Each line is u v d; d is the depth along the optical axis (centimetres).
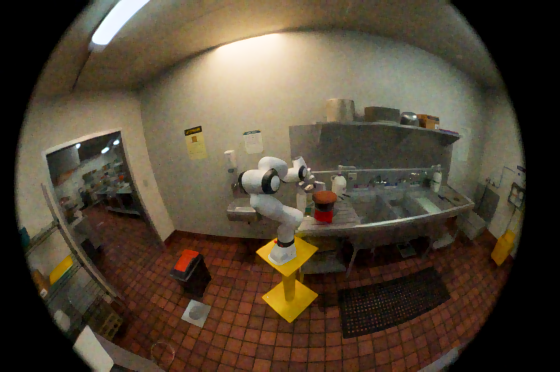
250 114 153.3
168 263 188.5
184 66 136.4
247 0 57.2
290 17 84.5
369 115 116.2
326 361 63.3
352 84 121.6
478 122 68.8
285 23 95.0
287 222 87.2
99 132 103.3
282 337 94.5
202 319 111.8
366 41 94.7
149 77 136.9
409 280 108.1
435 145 118.4
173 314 110.5
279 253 96.2
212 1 50.6
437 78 81.2
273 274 171.5
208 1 49.4
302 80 130.4
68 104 45.7
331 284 143.5
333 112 115.6
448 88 78.9
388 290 109.8
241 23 89.1
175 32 73.6
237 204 192.7
